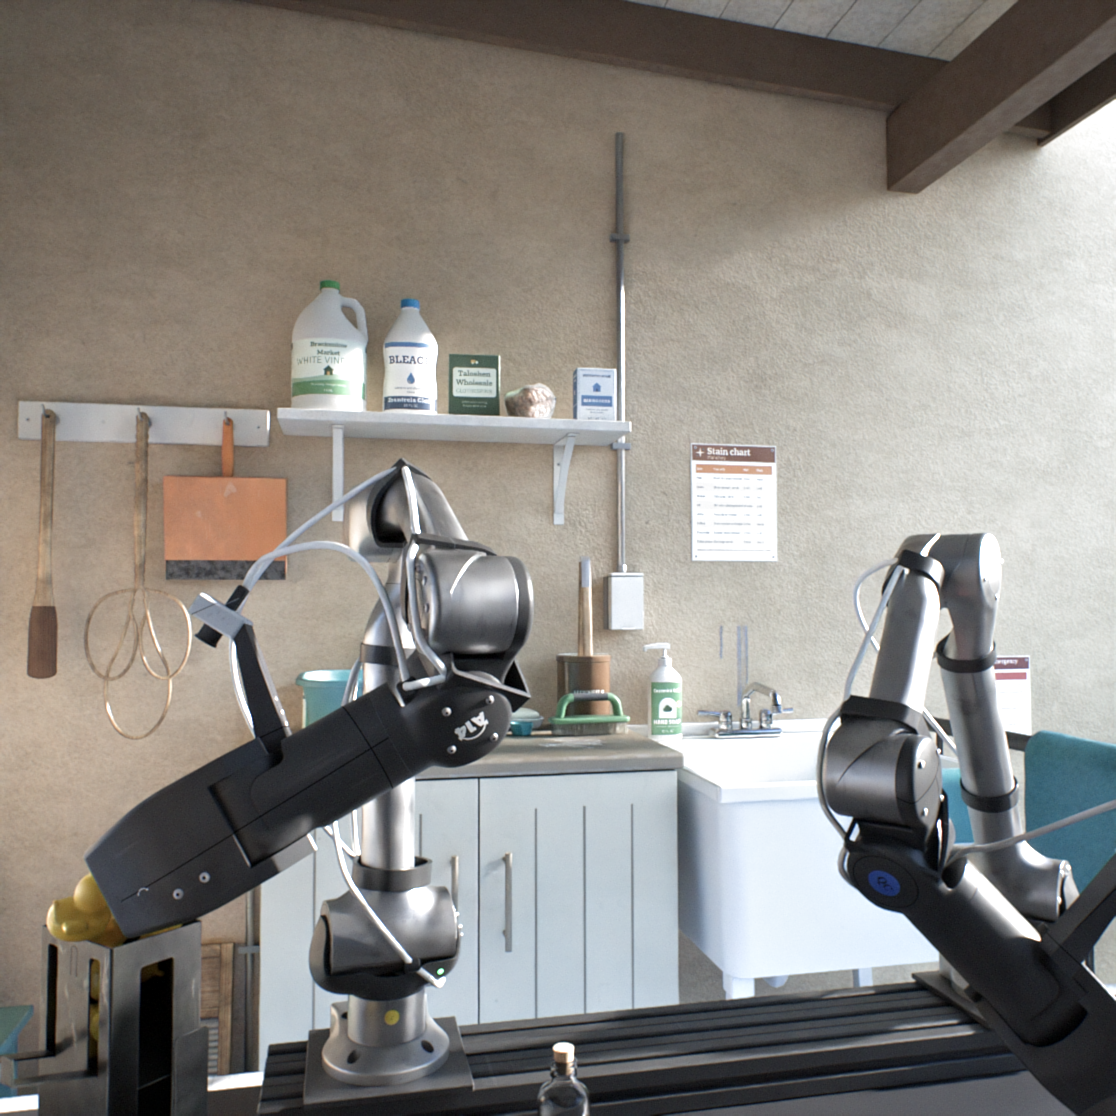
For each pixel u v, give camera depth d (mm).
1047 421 2567
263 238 2156
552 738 1986
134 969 631
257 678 665
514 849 1725
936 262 2516
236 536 2054
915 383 2488
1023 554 2535
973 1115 818
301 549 670
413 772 643
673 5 2312
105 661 2051
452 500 2222
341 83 2207
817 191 2451
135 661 2064
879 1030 892
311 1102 752
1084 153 2626
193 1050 622
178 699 2079
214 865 601
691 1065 826
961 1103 838
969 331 2528
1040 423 2562
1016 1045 712
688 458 2348
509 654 645
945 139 2247
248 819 610
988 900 717
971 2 2249
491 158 2274
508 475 2252
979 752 891
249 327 2142
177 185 2121
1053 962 715
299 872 1645
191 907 596
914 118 2371
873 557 2443
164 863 598
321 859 1654
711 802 1751
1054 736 1927
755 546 2372
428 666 648
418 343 2072
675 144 2374
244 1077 893
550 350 2286
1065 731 2540
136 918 599
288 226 2169
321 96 2196
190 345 2114
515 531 2250
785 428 2406
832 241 2454
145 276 2100
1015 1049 711
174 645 2082
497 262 2267
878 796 689
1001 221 2562
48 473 1977
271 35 2178
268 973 1628
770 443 2396
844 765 705
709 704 2334
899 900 720
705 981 2304
